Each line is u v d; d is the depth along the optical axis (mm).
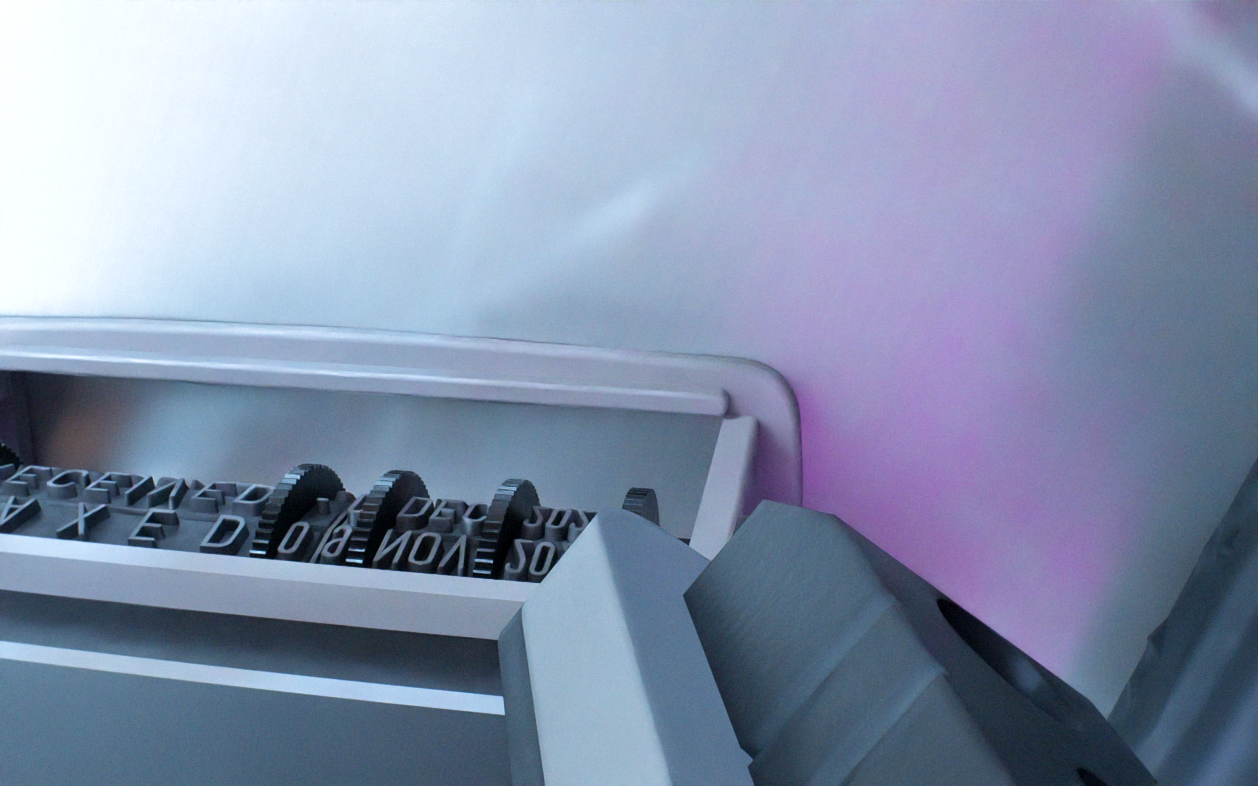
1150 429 102
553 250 105
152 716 57
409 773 53
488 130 103
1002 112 97
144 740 55
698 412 103
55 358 110
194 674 64
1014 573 107
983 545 107
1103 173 97
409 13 101
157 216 109
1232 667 93
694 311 105
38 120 108
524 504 95
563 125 102
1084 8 94
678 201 103
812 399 106
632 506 89
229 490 96
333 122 105
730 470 93
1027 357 102
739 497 88
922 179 99
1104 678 109
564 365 105
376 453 113
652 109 101
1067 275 100
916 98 98
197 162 107
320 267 108
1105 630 108
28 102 108
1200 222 97
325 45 103
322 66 103
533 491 98
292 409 112
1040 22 95
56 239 111
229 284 110
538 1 100
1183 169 96
